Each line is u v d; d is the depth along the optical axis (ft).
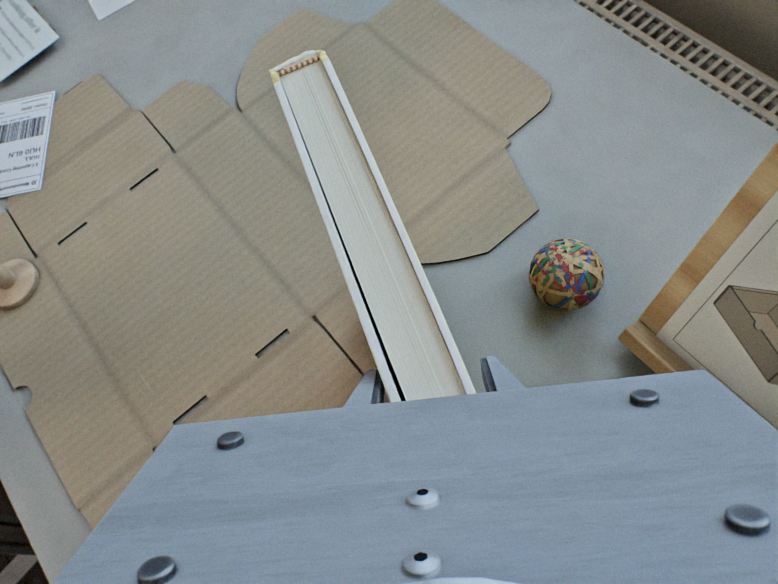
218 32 2.100
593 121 1.708
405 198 1.705
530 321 1.518
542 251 1.441
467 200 1.669
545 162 1.684
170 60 2.087
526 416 0.475
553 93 1.767
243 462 0.464
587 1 2.128
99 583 0.351
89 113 2.043
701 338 1.300
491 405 0.500
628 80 1.740
